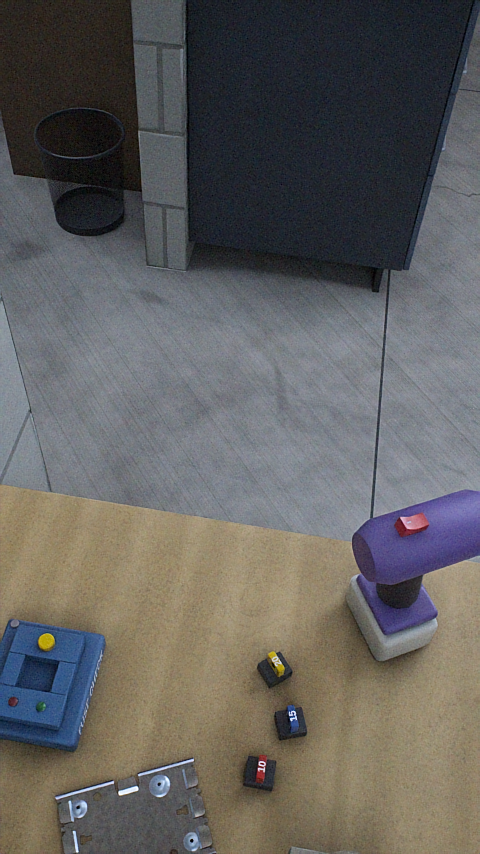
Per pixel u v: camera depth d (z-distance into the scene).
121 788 0.659
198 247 2.463
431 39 1.782
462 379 2.172
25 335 2.207
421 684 0.726
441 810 0.661
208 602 0.767
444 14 1.736
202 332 2.241
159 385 2.116
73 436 2.002
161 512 0.826
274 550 0.804
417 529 0.608
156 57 1.890
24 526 0.809
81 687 0.692
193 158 2.119
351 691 0.719
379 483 1.952
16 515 0.817
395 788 0.670
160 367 2.155
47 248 2.432
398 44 1.802
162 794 0.659
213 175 2.150
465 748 0.693
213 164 2.123
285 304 2.324
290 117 1.983
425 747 0.692
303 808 0.658
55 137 2.513
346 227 2.210
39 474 1.280
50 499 0.830
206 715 0.701
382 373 2.174
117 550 0.797
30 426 1.200
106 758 0.676
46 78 2.361
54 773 0.667
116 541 0.803
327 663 0.734
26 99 2.426
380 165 2.045
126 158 2.530
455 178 2.738
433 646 0.749
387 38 1.796
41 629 0.710
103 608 0.759
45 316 2.255
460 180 2.732
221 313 2.291
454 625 0.762
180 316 2.277
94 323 2.246
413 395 2.130
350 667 0.733
